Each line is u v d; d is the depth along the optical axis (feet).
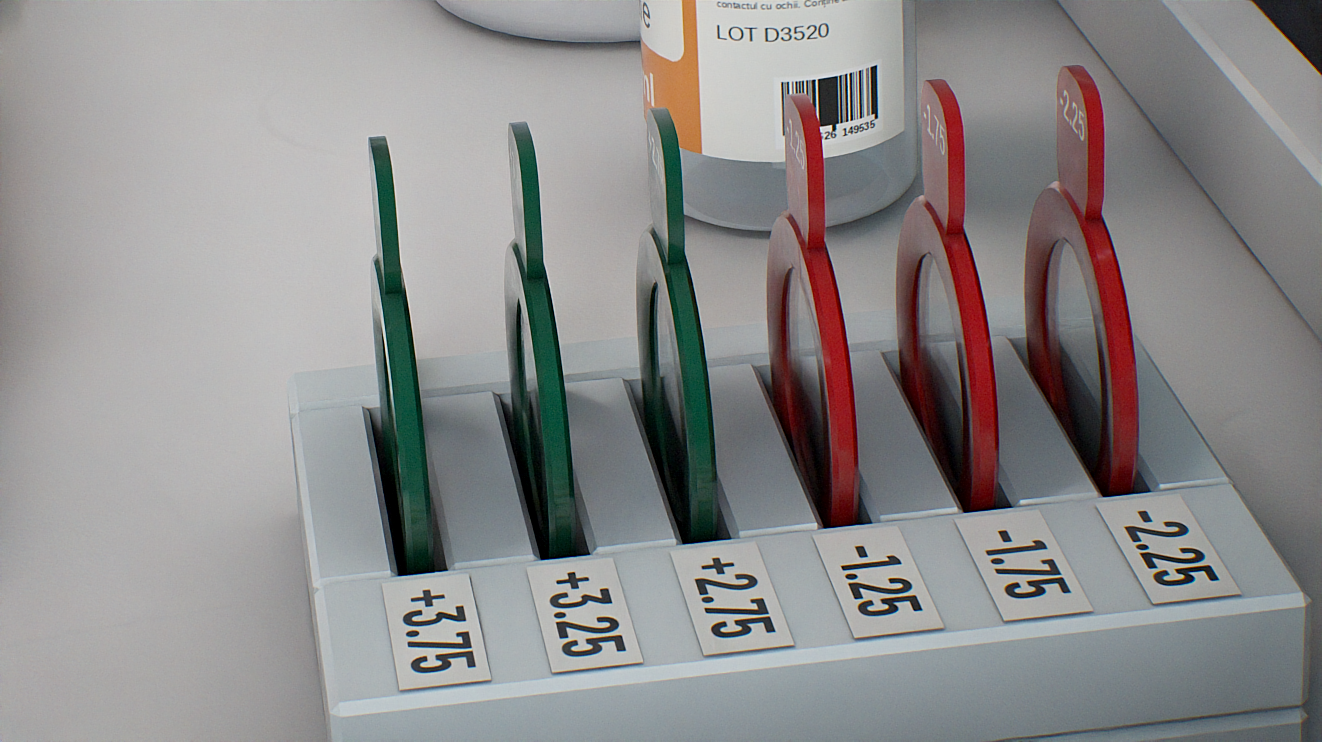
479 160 1.651
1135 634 1.115
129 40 1.833
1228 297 1.460
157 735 1.198
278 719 1.203
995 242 1.527
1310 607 1.122
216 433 1.406
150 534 1.332
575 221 1.578
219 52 1.808
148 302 1.527
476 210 1.597
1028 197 1.569
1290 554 1.261
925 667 1.111
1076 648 1.115
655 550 1.173
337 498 1.223
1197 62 1.545
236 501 1.352
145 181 1.654
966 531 1.169
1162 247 1.510
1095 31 1.716
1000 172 1.597
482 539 1.189
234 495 1.356
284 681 1.226
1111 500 1.184
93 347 1.489
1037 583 1.134
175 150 1.688
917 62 1.730
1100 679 1.120
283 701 1.213
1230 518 1.167
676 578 1.154
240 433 1.405
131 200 1.634
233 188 1.639
